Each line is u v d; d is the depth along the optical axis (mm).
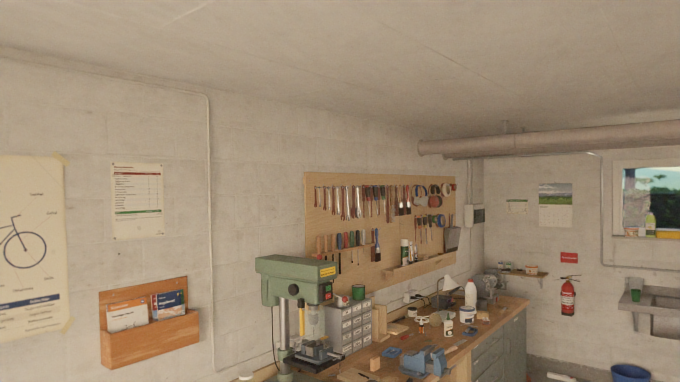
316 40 1349
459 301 3562
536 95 2213
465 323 2984
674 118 3042
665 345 3612
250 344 2115
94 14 1114
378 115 2775
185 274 1840
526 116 2886
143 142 1698
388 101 2325
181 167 1826
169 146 1785
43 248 1424
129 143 1654
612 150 3829
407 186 3189
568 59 1580
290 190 2333
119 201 1619
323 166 2543
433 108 2551
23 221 1380
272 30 1257
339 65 1629
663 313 3214
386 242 3031
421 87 2010
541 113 2771
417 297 3325
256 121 2147
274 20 1182
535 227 4259
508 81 1908
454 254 3927
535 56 1540
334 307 2436
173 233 1796
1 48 1334
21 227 1375
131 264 1658
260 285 2167
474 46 1423
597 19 1195
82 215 1521
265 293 2066
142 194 1689
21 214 1375
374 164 2962
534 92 2140
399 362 2338
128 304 1620
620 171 3874
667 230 3665
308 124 2442
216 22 1188
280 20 1183
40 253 1417
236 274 2051
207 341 1923
